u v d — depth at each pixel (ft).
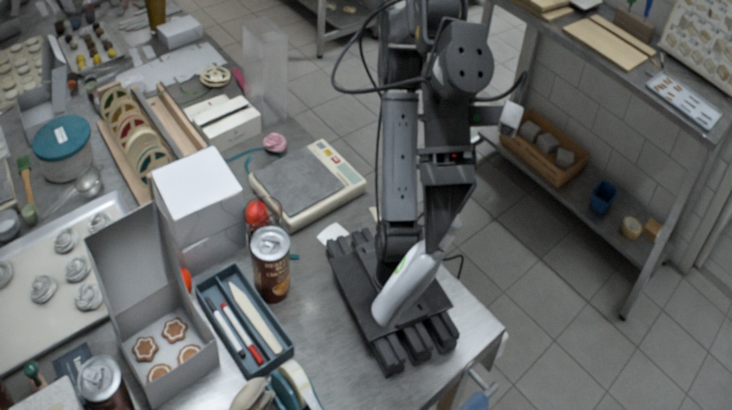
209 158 3.641
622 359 7.139
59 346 3.014
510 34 13.755
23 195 3.834
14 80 4.905
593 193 8.345
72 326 3.119
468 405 3.167
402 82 2.210
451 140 2.177
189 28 5.576
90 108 4.692
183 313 3.331
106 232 2.809
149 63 5.304
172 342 3.155
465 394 6.588
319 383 3.130
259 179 4.055
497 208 9.021
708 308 7.943
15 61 5.157
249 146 4.540
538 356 7.074
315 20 12.975
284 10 13.209
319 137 9.784
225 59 5.471
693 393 6.798
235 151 4.476
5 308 3.108
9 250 3.410
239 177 4.264
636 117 8.330
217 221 3.468
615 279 8.192
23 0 6.119
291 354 3.195
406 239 3.127
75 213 3.720
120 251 2.908
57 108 4.271
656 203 8.515
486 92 11.541
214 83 5.075
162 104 4.739
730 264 8.732
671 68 6.795
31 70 5.053
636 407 6.610
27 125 4.428
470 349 3.408
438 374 3.260
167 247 3.102
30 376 2.625
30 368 2.632
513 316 7.504
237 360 3.110
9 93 4.682
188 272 3.404
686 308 7.902
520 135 9.555
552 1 7.258
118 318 3.004
